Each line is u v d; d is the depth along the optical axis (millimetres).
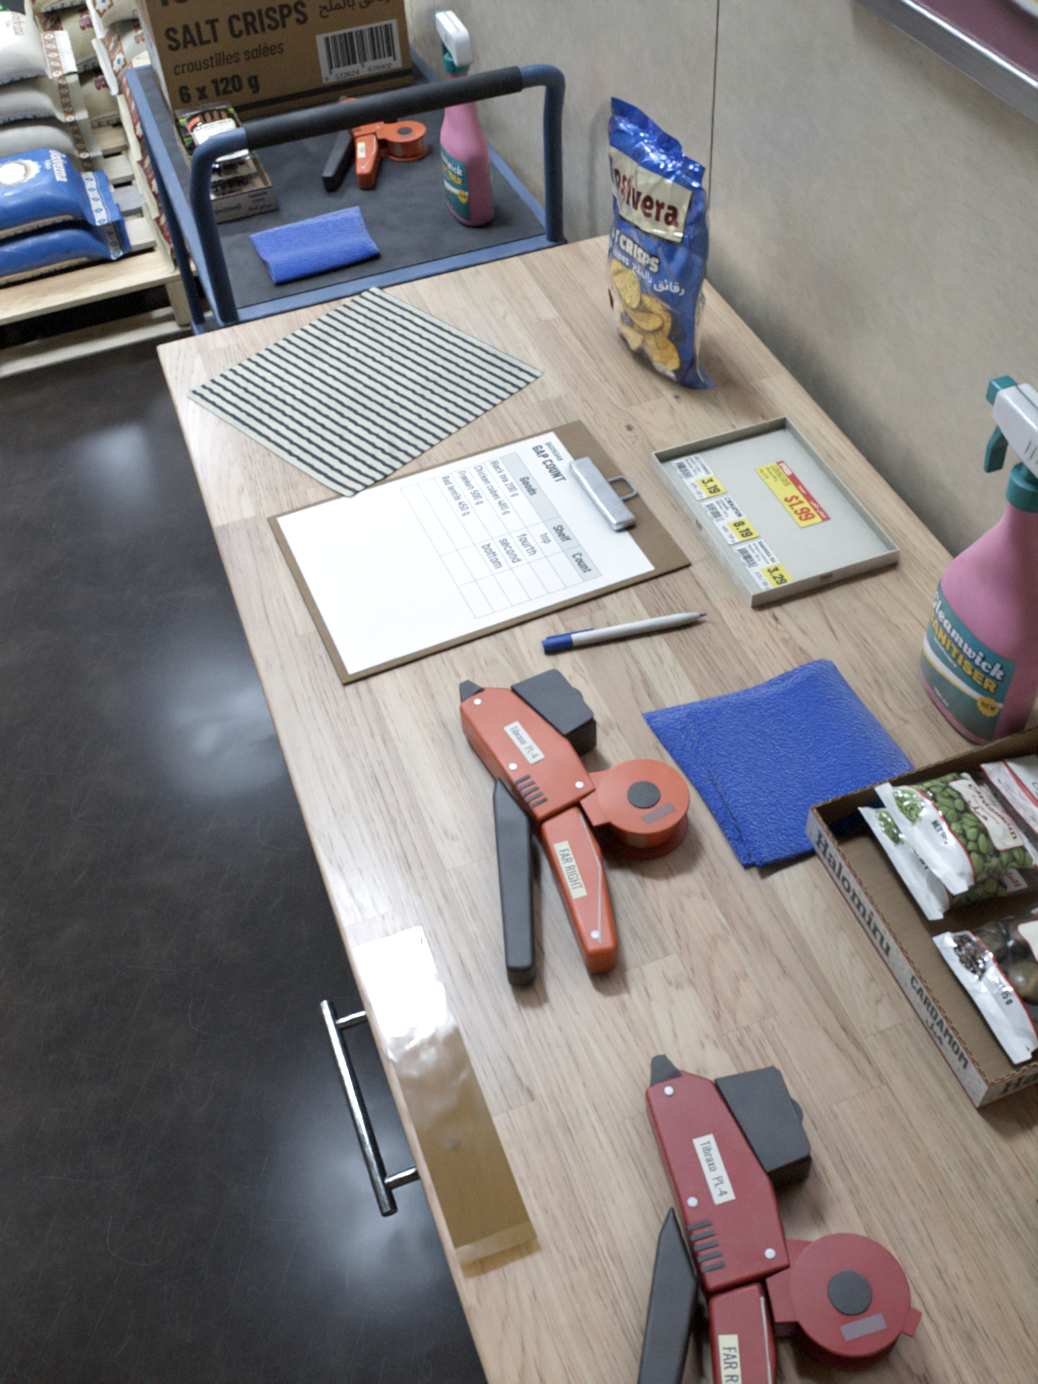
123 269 2949
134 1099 1771
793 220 1260
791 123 1205
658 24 1405
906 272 1102
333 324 1416
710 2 1279
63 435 2782
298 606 1129
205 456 1276
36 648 2358
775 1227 726
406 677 1068
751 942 889
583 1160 795
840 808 930
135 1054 1816
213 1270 1613
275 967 1897
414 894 929
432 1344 1542
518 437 1268
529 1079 832
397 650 1083
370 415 1303
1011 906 890
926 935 879
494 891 927
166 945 1931
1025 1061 815
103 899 1991
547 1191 783
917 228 1066
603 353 1354
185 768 2153
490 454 1247
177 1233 1646
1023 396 836
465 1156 800
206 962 1908
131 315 3083
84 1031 1843
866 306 1181
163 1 1952
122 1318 1578
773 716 1009
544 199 1959
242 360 1382
